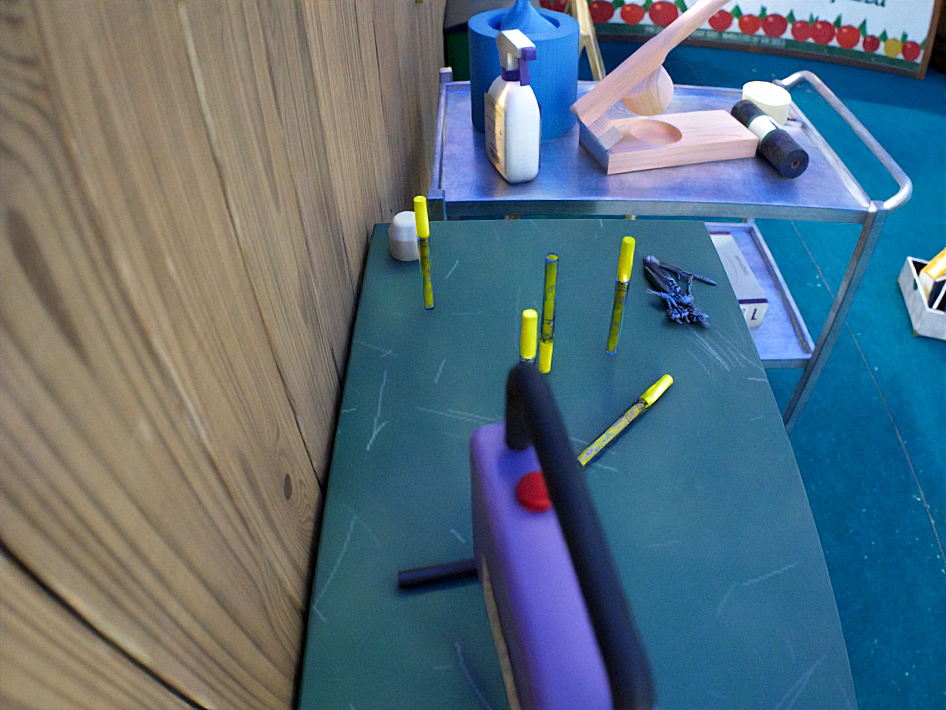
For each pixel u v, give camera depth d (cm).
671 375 55.0
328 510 47.6
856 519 148.3
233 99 31.6
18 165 15.1
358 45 66.1
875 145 96.9
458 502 47.7
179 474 25.7
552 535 26.3
